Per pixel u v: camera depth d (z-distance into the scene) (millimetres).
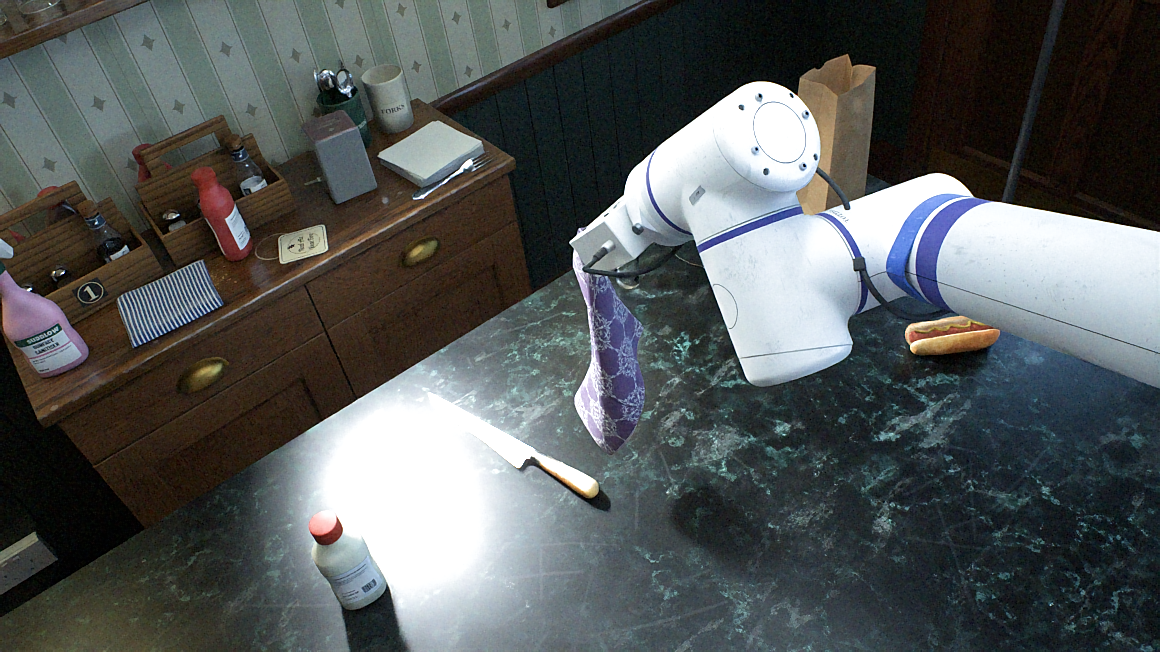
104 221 1556
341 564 1159
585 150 2506
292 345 1679
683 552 1242
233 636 1231
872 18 2769
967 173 2766
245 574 1305
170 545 1361
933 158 2842
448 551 1292
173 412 1580
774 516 1266
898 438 1337
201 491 1713
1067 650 1071
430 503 1359
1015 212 654
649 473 1349
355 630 1216
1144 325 516
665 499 1311
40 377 1476
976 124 2661
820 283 739
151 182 1620
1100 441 1285
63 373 1476
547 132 2378
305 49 1822
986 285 643
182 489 1687
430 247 1752
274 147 1888
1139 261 532
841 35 2904
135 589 1308
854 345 1488
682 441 1386
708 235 758
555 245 2625
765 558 1219
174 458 1641
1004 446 1302
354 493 1392
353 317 1742
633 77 2483
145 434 1572
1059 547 1172
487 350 1591
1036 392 1367
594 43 2314
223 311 1544
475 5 2034
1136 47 2165
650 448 1384
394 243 1716
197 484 1698
